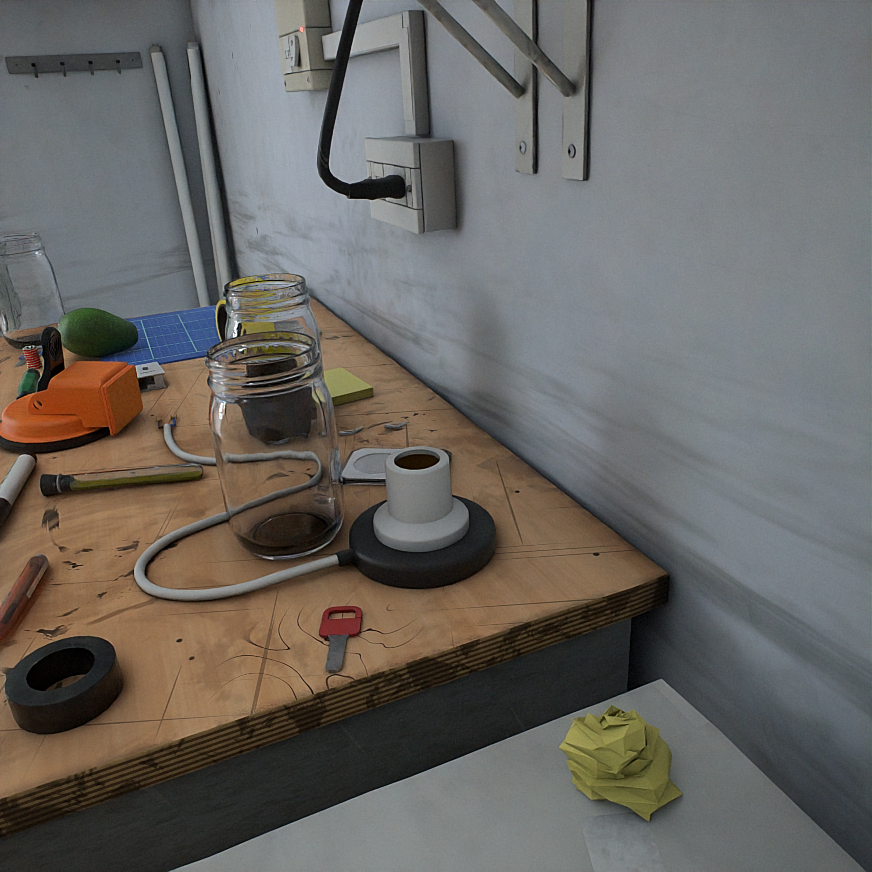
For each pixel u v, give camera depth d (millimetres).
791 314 345
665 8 376
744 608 416
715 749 365
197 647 423
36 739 368
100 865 382
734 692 439
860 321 314
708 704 464
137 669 410
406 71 641
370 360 863
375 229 842
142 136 1700
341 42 592
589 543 497
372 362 856
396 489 469
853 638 351
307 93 972
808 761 395
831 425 338
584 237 480
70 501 590
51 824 362
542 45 478
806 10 306
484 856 321
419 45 629
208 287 1873
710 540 430
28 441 678
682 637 474
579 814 337
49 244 1704
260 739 381
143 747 359
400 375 811
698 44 362
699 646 460
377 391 772
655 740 348
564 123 468
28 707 363
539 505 545
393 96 716
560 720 387
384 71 723
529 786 352
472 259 634
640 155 416
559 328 531
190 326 1028
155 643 429
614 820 332
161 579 486
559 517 529
